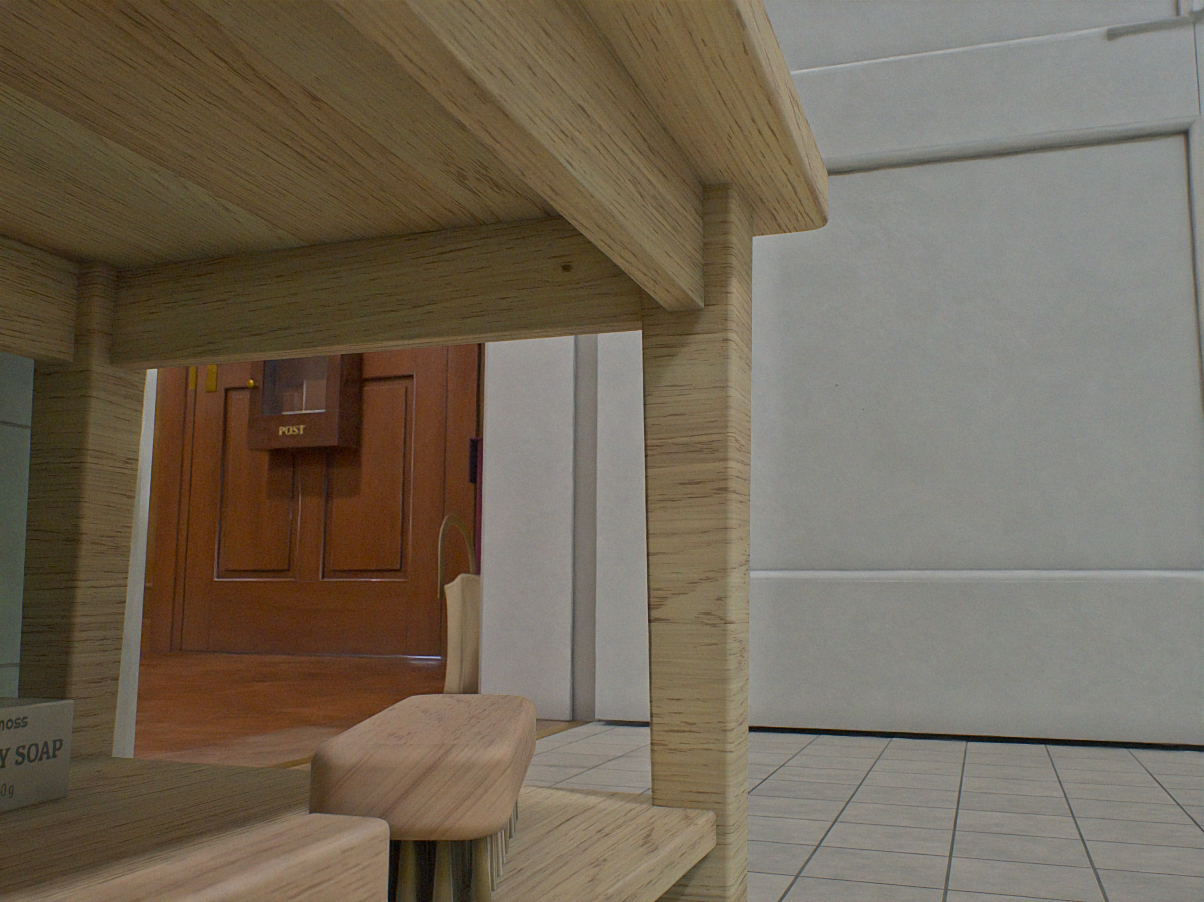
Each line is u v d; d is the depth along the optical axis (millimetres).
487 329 564
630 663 1646
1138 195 1523
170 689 2226
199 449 3701
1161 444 1473
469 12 281
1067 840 881
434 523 3364
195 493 3683
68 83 418
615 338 1721
